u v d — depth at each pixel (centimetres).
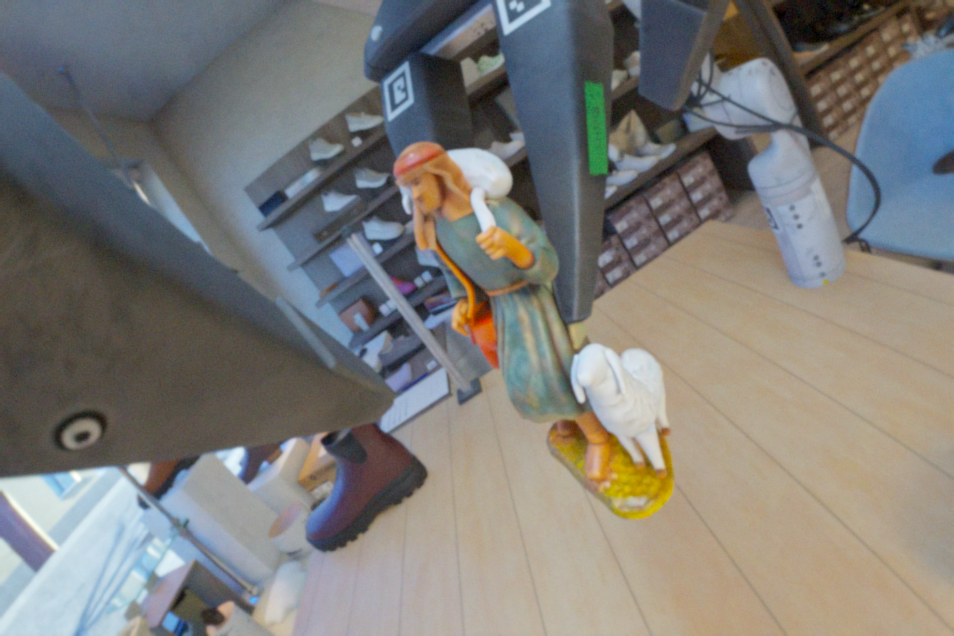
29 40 115.9
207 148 257.7
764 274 67.0
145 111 235.6
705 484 43.6
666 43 6.6
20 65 122.0
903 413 32.8
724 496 40.8
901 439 31.1
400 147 16.5
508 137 271.4
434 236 12.6
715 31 6.4
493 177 11.0
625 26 256.8
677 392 58.9
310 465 148.6
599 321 90.5
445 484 74.1
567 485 57.1
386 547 67.5
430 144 10.9
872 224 100.0
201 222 252.3
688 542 39.0
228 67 245.3
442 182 11.0
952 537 21.4
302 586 104.8
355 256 274.8
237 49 242.8
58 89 154.4
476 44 16.3
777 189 52.0
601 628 36.5
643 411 11.1
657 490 12.1
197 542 107.4
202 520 113.0
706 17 5.8
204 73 244.3
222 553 116.4
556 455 15.9
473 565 53.9
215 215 269.7
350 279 264.5
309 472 143.6
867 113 102.8
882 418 34.3
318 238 85.2
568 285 12.3
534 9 10.9
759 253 72.8
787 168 49.5
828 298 52.5
